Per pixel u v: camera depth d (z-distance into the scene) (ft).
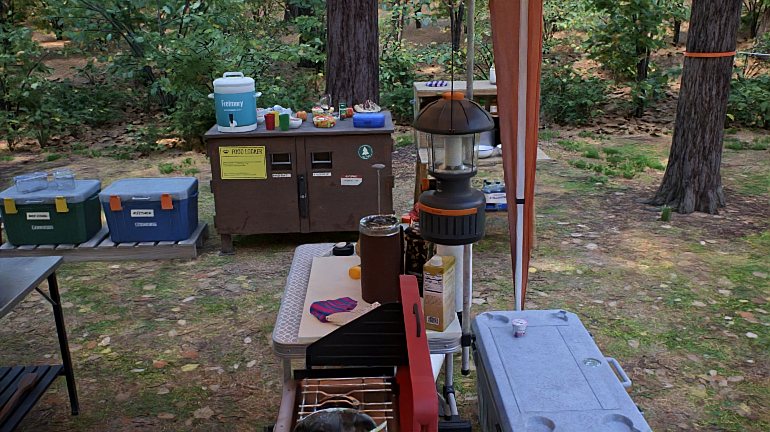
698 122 17.430
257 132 14.935
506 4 9.466
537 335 8.627
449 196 5.587
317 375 6.202
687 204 17.852
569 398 7.292
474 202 5.531
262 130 15.141
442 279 6.169
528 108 9.817
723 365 10.771
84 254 15.586
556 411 7.086
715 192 17.893
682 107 17.660
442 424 5.917
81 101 33.681
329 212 15.521
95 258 15.621
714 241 15.935
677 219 17.500
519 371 7.827
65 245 15.584
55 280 9.302
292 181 15.283
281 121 14.970
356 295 7.143
